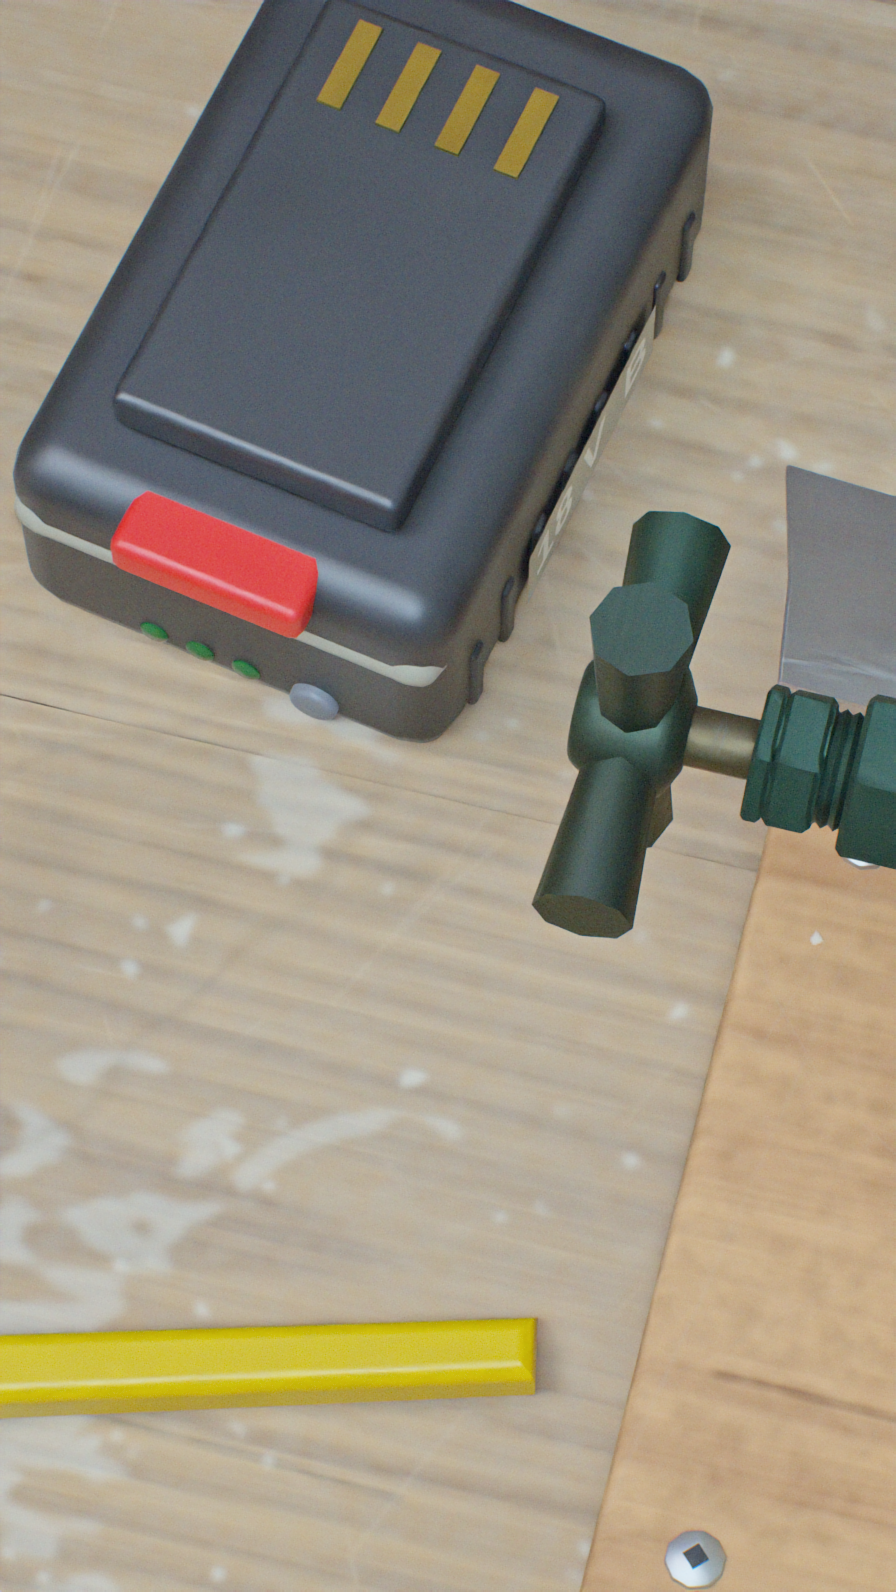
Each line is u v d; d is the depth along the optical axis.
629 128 0.737
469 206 0.721
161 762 0.743
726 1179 0.696
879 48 0.797
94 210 0.784
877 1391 0.683
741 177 0.787
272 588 0.705
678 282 0.779
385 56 0.732
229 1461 0.698
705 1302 0.688
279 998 0.727
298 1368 0.691
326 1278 0.709
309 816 0.740
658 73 0.742
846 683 0.707
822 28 0.799
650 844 0.586
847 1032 0.705
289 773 0.743
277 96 0.729
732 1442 0.680
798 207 0.785
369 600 0.705
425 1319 0.707
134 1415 0.701
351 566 0.707
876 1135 0.699
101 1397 0.691
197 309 0.714
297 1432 0.700
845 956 0.710
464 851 0.738
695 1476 0.678
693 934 0.732
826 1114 0.700
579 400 0.729
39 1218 0.713
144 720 0.748
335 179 0.723
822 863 0.716
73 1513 0.695
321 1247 0.711
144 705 0.748
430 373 0.710
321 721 0.747
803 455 0.766
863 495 0.731
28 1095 0.721
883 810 0.553
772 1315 0.688
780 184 0.787
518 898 0.734
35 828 0.739
